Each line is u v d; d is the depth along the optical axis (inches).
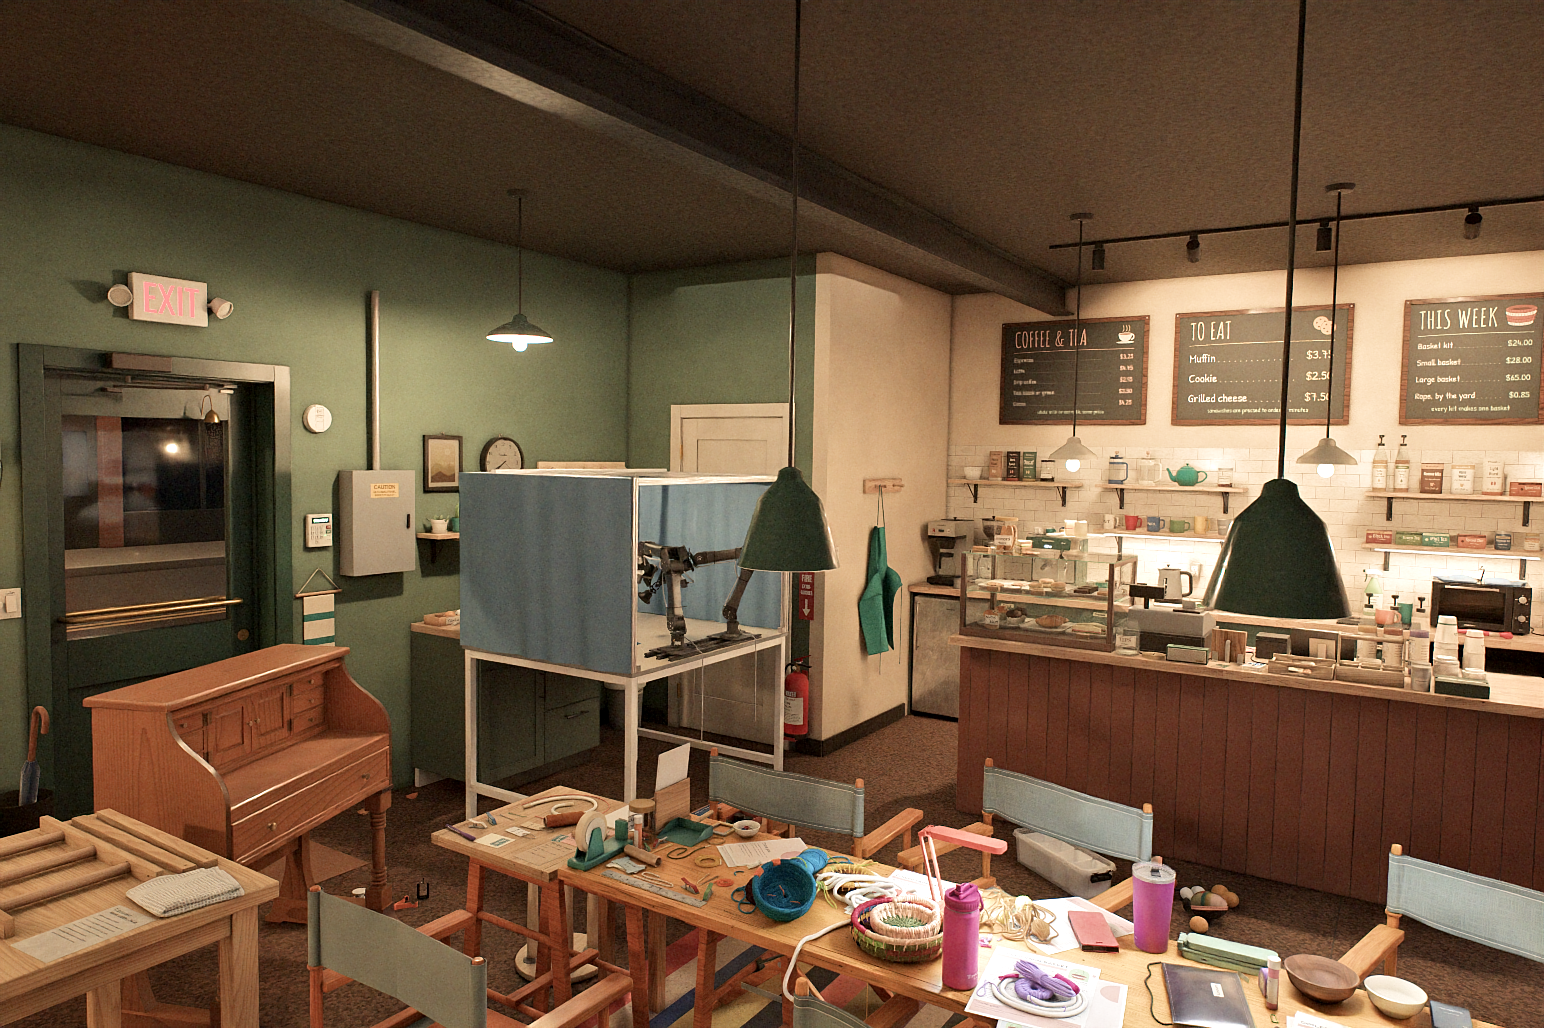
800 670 238.83
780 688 205.35
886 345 255.27
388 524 199.49
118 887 90.20
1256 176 163.35
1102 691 185.23
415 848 178.60
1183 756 177.96
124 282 161.01
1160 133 142.59
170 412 173.67
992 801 124.84
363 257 196.90
